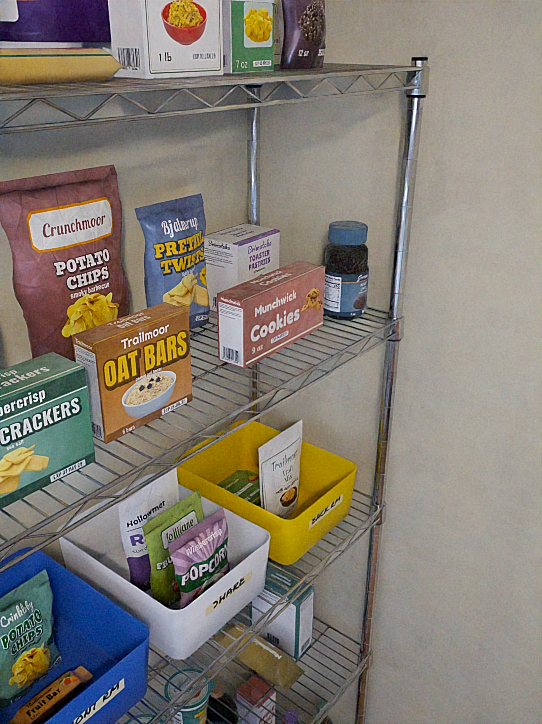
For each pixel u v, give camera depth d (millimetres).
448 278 1230
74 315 952
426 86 1086
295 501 1373
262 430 1507
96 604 1064
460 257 1202
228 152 1337
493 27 1051
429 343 1297
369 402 1434
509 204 1120
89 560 1130
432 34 1110
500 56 1058
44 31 788
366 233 1185
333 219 1341
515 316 1175
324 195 1336
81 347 823
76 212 928
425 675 1593
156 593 1142
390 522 1506
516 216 1120
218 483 1489
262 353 1081
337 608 1709
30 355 1111
